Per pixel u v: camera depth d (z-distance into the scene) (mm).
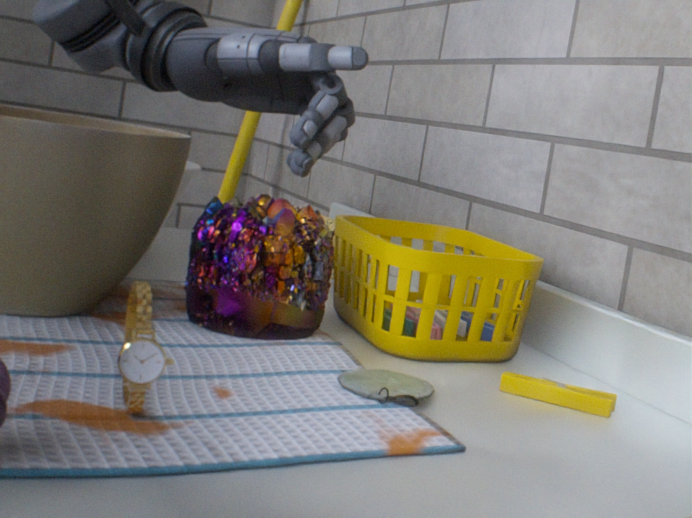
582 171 635
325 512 297
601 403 490
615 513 349
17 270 419
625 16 612
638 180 584
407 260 522
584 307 591
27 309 440
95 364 395
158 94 1270
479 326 553
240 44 512
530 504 343
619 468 406
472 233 684
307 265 511
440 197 809
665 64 573
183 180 695
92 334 443
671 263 550
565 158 653
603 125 620
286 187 1200
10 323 428
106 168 428
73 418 324
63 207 417
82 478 278
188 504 278
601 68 629
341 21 1088
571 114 653
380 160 933
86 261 443
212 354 456
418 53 884
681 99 557
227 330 497
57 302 449
